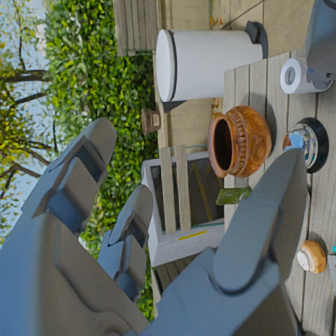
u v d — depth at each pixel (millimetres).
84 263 89
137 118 2603
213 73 1408
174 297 71
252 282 63
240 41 1450
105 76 2284
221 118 495
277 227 72
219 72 1419
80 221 119
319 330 448
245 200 81
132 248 149
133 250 150
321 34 161
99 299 85
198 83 1410
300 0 1200
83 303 76
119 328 85
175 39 1322
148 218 184
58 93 2239
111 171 2524
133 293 149
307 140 390
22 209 113
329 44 163
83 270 86
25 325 59
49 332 59
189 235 1413
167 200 1256
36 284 66
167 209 1263
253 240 69
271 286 58
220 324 59
